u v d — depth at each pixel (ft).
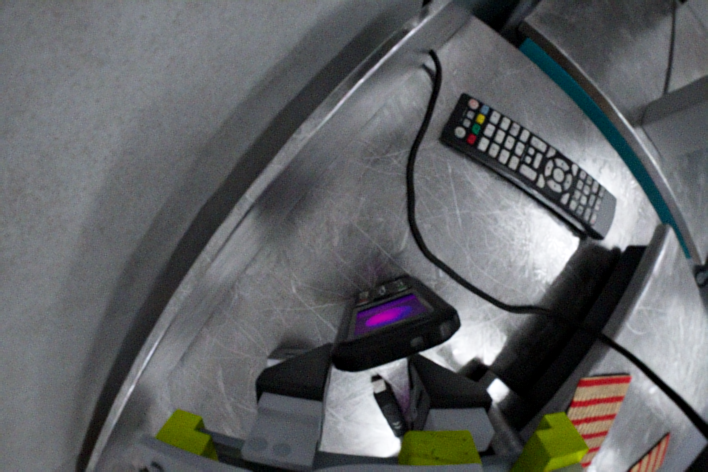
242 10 0.456
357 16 0.793
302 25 0.642
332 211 0.831
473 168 0.810
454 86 0.811
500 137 0.747
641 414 0.532
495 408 0.670
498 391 0.709
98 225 0.517
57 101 0.260
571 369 0.671
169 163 0.625
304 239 0.836
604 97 1.033
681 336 0.524
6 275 0.297
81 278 0.544
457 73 0.810
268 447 0.253
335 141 0.714
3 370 0.324
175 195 0.735
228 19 0.449
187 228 0.914
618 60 1.010
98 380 0.888
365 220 0.827
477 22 0.804
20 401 0.406
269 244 0.841
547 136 0.795
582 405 0.538
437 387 0.352
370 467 0.212
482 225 0.809
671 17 0.940
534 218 0.799
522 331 0.801
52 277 0.439
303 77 0.856
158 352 0.623
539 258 0.798
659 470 0.509
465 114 0.766
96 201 0.472
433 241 0.817
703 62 0.919
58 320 0.513
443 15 0.599
